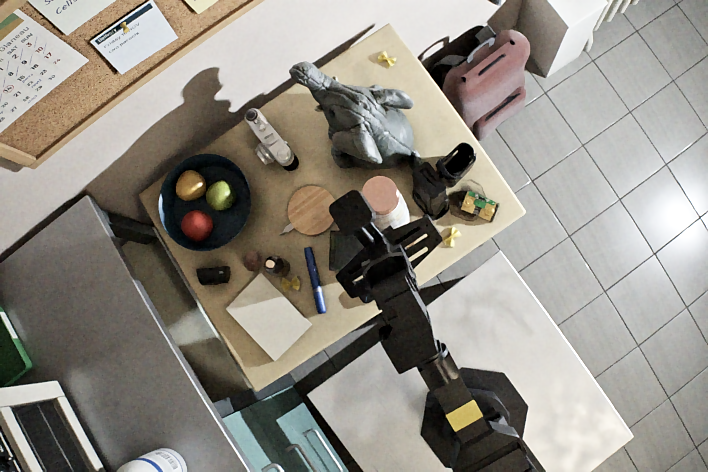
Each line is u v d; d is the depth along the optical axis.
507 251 2.132
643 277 2.060
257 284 1.465
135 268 1.758
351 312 1.439
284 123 1.504
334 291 1.449
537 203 2.134
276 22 1.261
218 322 1.476
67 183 1.325
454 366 0.891
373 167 1.413
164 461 1.212
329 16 1.361
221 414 1.403
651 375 2.022
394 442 1.389
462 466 0.925
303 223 1.463
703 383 1.990
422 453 1.378
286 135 1.500
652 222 2.074
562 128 2.148
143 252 1.760
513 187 2.151
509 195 1.420
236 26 1.190
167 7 0.995
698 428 1.975
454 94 1.839
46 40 0.878
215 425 1.291
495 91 1.875
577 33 1.866
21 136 1.052
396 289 0.858
